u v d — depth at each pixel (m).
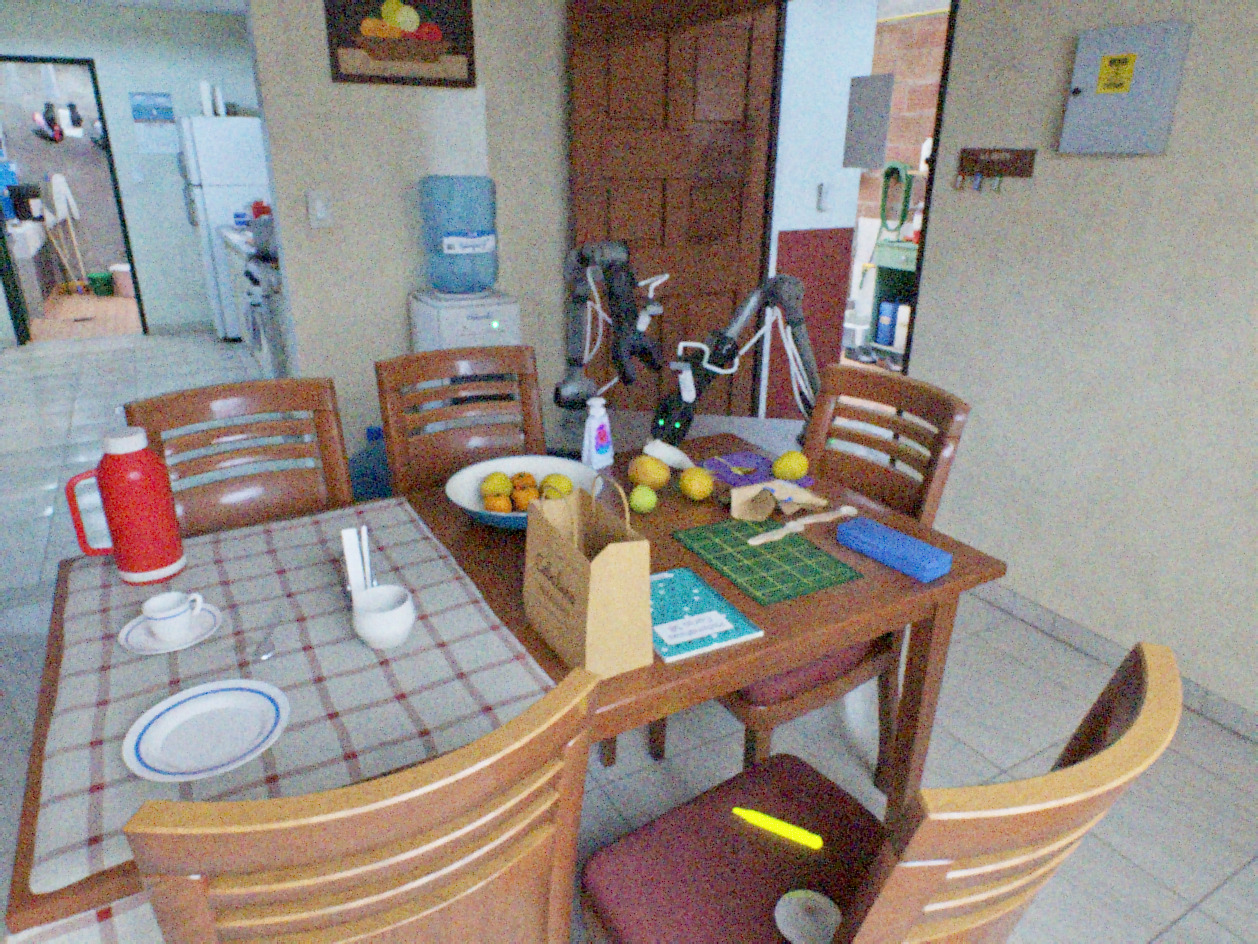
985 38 2.453
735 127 3.266
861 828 1.234
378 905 0.718
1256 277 1.956
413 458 2.005
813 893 1.105
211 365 5.747
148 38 6.021
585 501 1.248
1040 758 2.078
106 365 5.728
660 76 3.049
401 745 1.007
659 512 1.671
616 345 1.935
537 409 2.098
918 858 0.655
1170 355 2.157
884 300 6.114
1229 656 2.159
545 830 0.856
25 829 0.881
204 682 1.126
